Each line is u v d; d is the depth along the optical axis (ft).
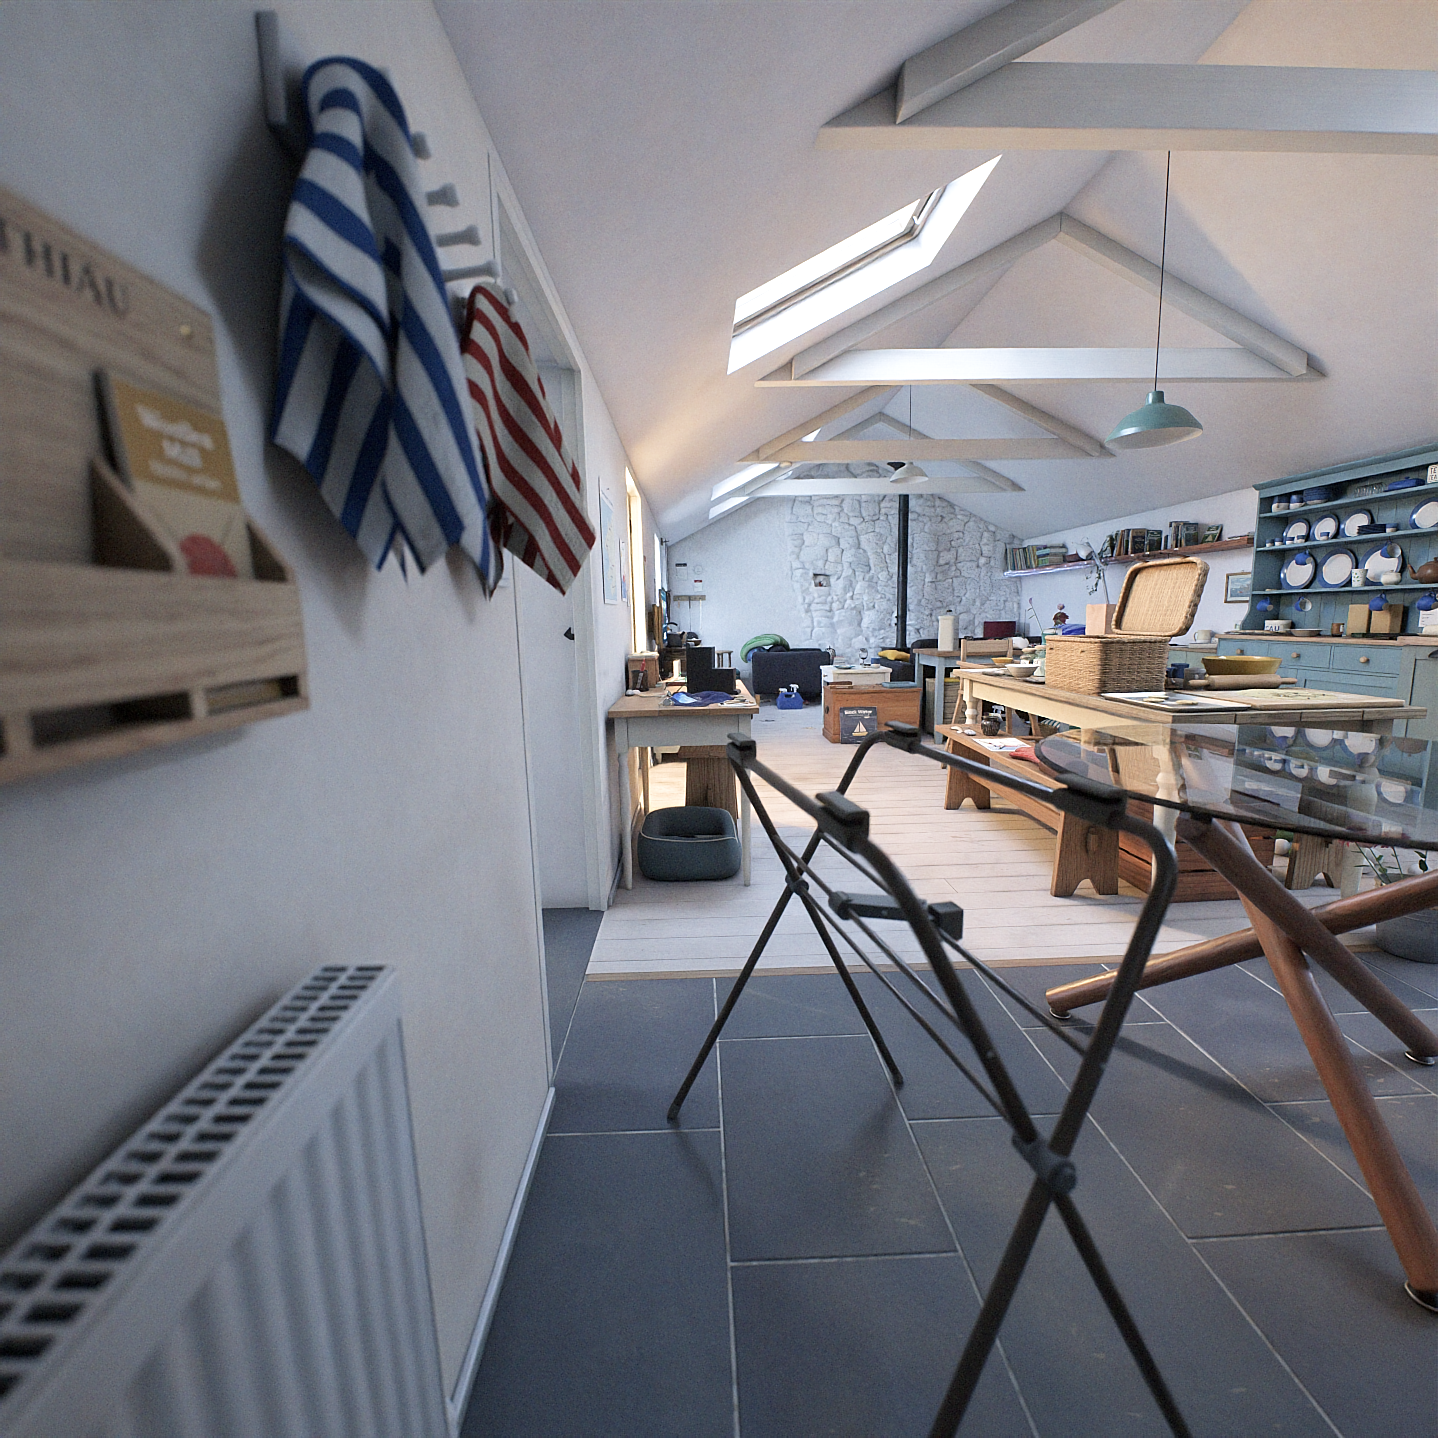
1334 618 14.231
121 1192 1.083
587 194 4.930
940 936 2.967
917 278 10.776
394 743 2.542
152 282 1.392
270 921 1.778
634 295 6.718
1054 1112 4.635
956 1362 3.080
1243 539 15.811
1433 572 11.722
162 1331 0.984
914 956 6.818
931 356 11.721
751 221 6.487
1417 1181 3.951
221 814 1.606
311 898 1.970
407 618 2.684
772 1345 3.180
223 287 1.646
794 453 17.885
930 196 9.352
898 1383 3.001
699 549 28.184
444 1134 2.907
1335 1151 4.203
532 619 7.642
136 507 1.266
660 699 9.187
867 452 17.920
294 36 1.956
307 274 1.678
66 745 1.043
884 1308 3.340
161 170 1.449
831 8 4.369
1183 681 8.592
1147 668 8.128
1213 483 17.090
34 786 1.146
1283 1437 2.733
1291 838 9.228
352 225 1.731
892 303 11.345
